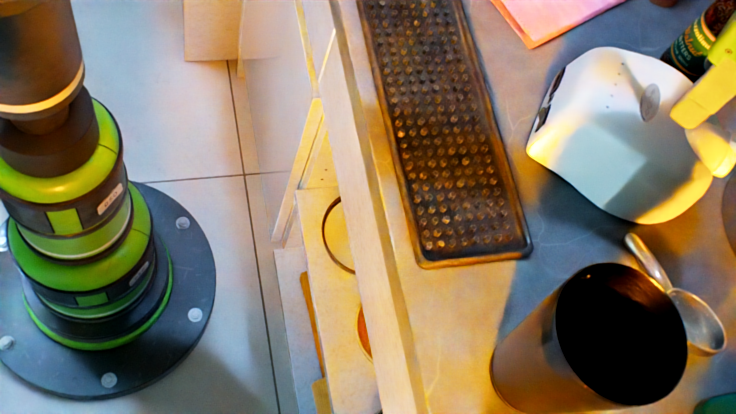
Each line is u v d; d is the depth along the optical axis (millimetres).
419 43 643
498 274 574
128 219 1038
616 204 604
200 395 1333
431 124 612
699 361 582
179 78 1584
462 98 624
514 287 573
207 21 1489
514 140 629
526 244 582
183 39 1558
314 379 1252
